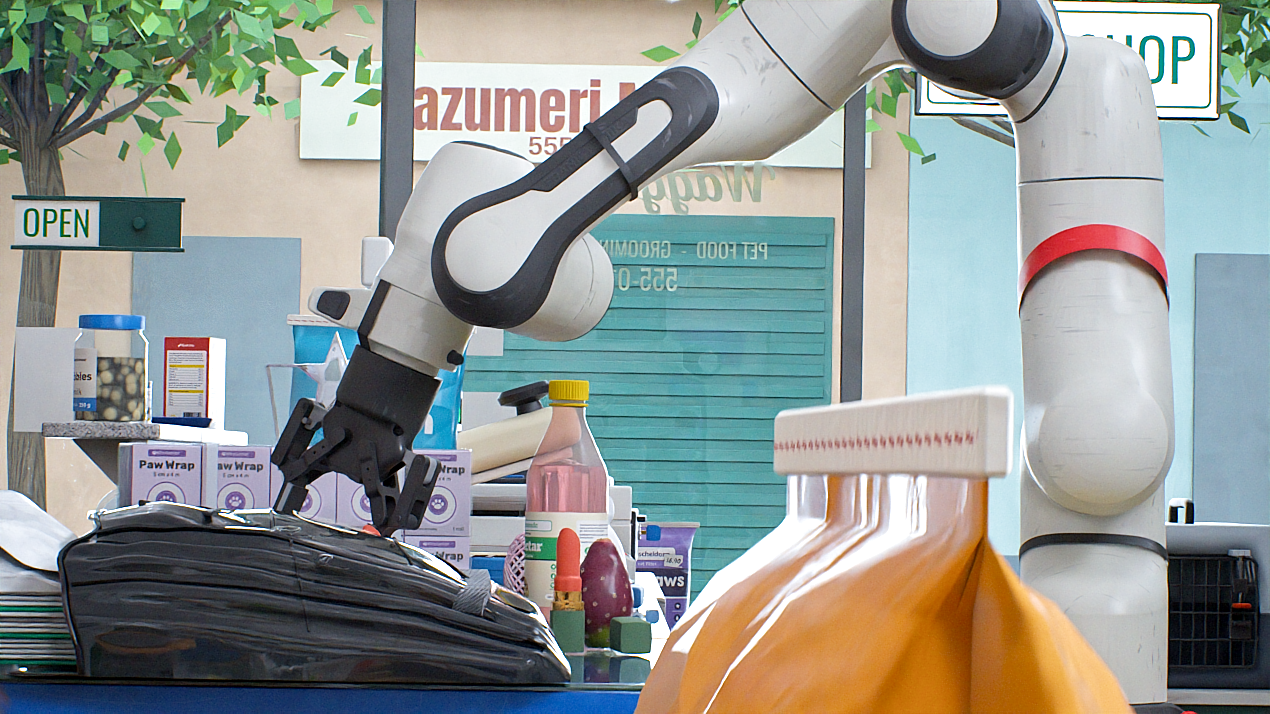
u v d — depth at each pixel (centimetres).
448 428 362.0
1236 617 667.5
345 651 237.1
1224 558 623.8
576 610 277.8
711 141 271.1
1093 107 265.0
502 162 281.7
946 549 44.0
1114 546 269.4
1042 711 43.4
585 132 271.2
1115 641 263.6
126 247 687.4
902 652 43.3
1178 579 668.7
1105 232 263.7
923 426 46.3
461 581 248.1
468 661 237.6
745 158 275.0
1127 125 265.3
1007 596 43.3
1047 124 266.1
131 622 237.5
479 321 272.1
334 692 240.4
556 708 240.6
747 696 46.2
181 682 240.1
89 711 240.2
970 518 43.5
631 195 270.7
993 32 262.0
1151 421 257.5
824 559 50.9
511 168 282.0
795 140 276.3
